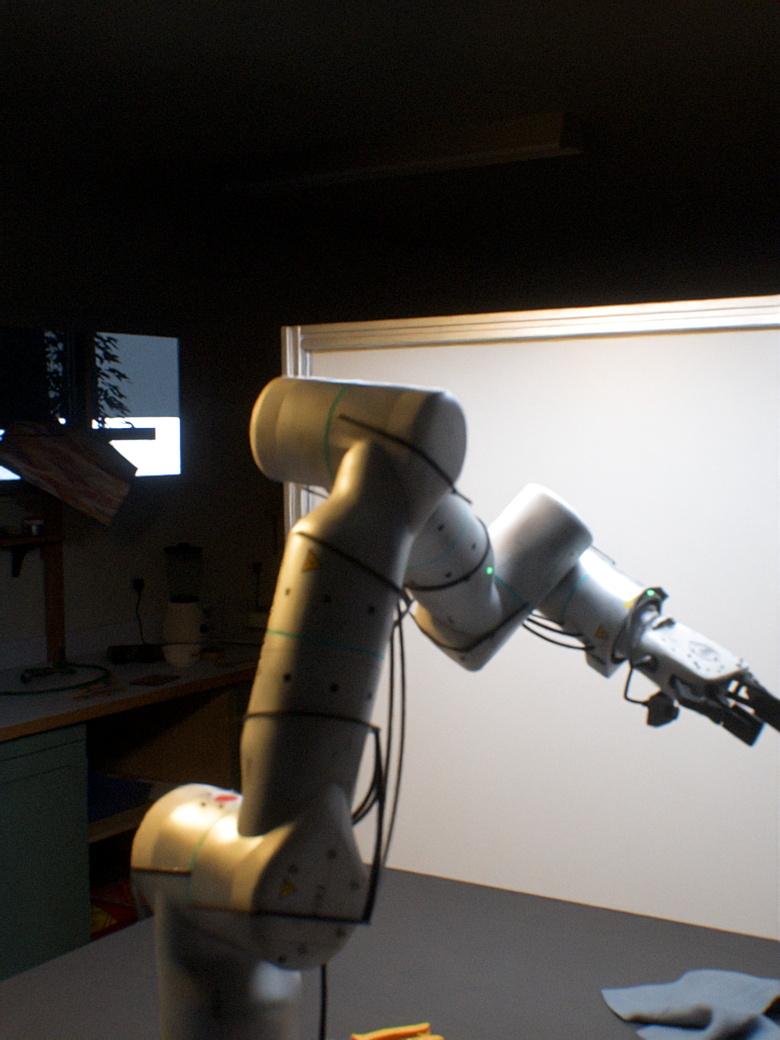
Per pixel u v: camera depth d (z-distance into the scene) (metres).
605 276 8.161
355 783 1.185
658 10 2.988
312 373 2.481
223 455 5.572
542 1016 1.826
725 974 1.869
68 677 4.458
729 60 3.401
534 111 3.920
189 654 4.615
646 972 1.970
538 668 2.276
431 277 6.905
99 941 2.115
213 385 5.509
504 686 2.312
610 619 1.585
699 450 2.107
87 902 4.043
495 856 2.341
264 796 1.148
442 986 1.928
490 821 2.342
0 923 3.777
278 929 1.114
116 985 1.945
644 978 1.948
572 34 3.161
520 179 4.978
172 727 4.738
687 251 7.055
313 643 1.163
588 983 1.933
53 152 4.408
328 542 1.176
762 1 2.933
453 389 2.331
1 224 4.577
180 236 5.323
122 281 5.062
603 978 1.950
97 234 4.950
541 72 3.494
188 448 5.522
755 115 4.003
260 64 3.387
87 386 5.004
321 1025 1.255
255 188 4.585
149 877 1.225
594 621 1.596
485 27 3.099
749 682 1.570
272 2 2.901
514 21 3.056
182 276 5.338
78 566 4.910
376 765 1.204
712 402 2.092
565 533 1.562
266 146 4.354
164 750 4.763
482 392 2.302
